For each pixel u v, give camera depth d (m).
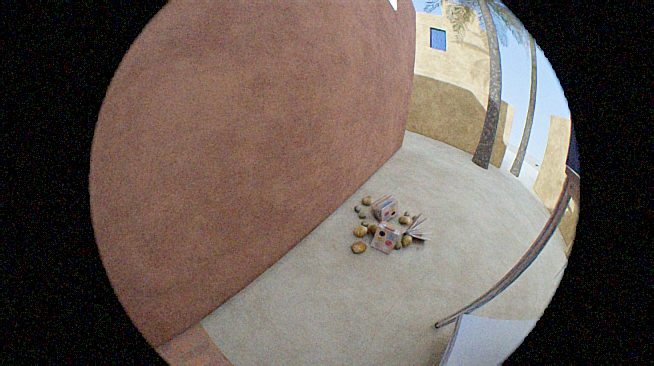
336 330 0.486
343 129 0.896
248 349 0.318
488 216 1.192
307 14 0.349
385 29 0.839
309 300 0.612
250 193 0.515
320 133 0.735
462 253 0.835
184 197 0.298
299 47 0.422
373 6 0.583
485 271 0.648
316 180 0.850
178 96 0.197
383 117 1.431
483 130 2.538
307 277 0.724
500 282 0.224
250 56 0.309
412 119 4.533
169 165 0.238
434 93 3.743
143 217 0.175
